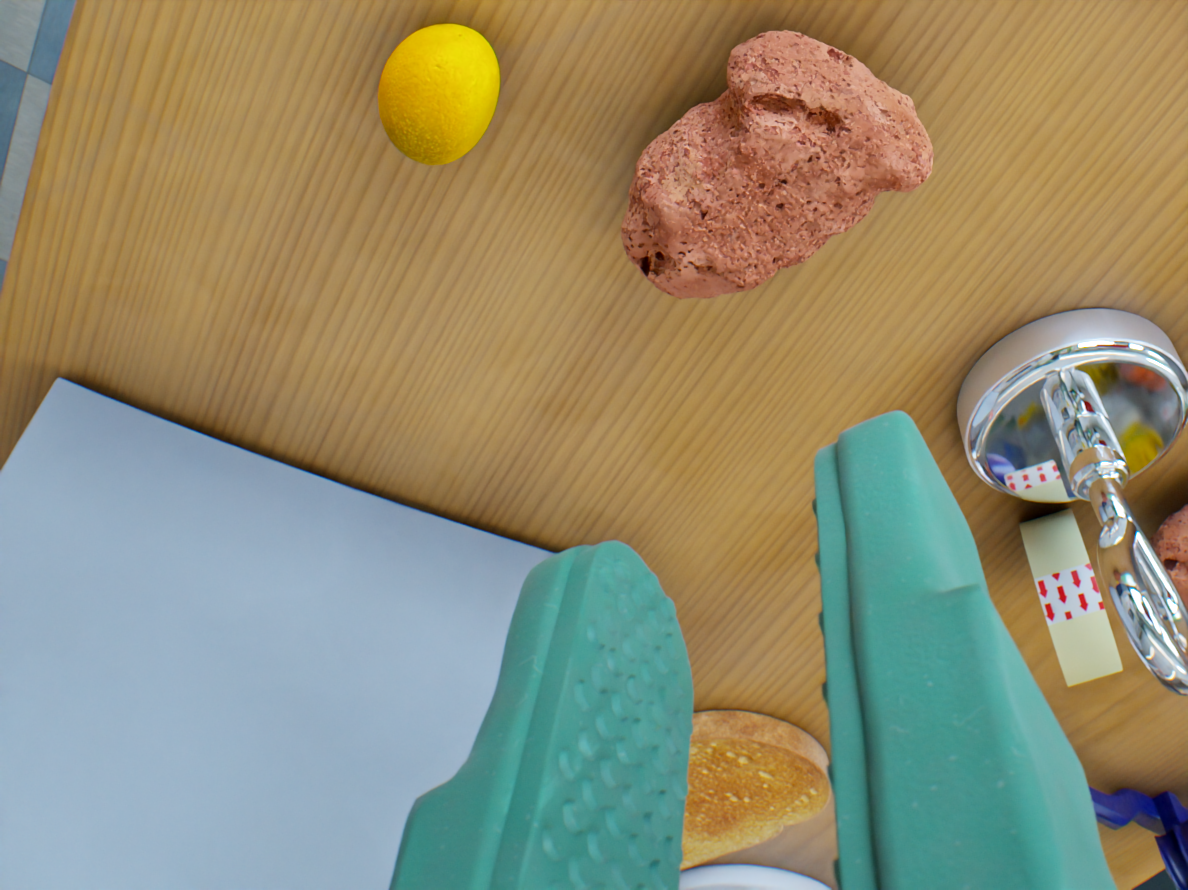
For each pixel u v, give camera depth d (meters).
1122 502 0.293
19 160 1.114
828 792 0.423
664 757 0.103
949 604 0.083
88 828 0.197
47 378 0.289
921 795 0.067
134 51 0.245
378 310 0.289
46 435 0.267
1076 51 0.276
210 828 0.214
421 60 0.231
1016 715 0.072
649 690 0.109
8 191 1.131
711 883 0.464
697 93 0.268
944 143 0.284
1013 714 0.072
